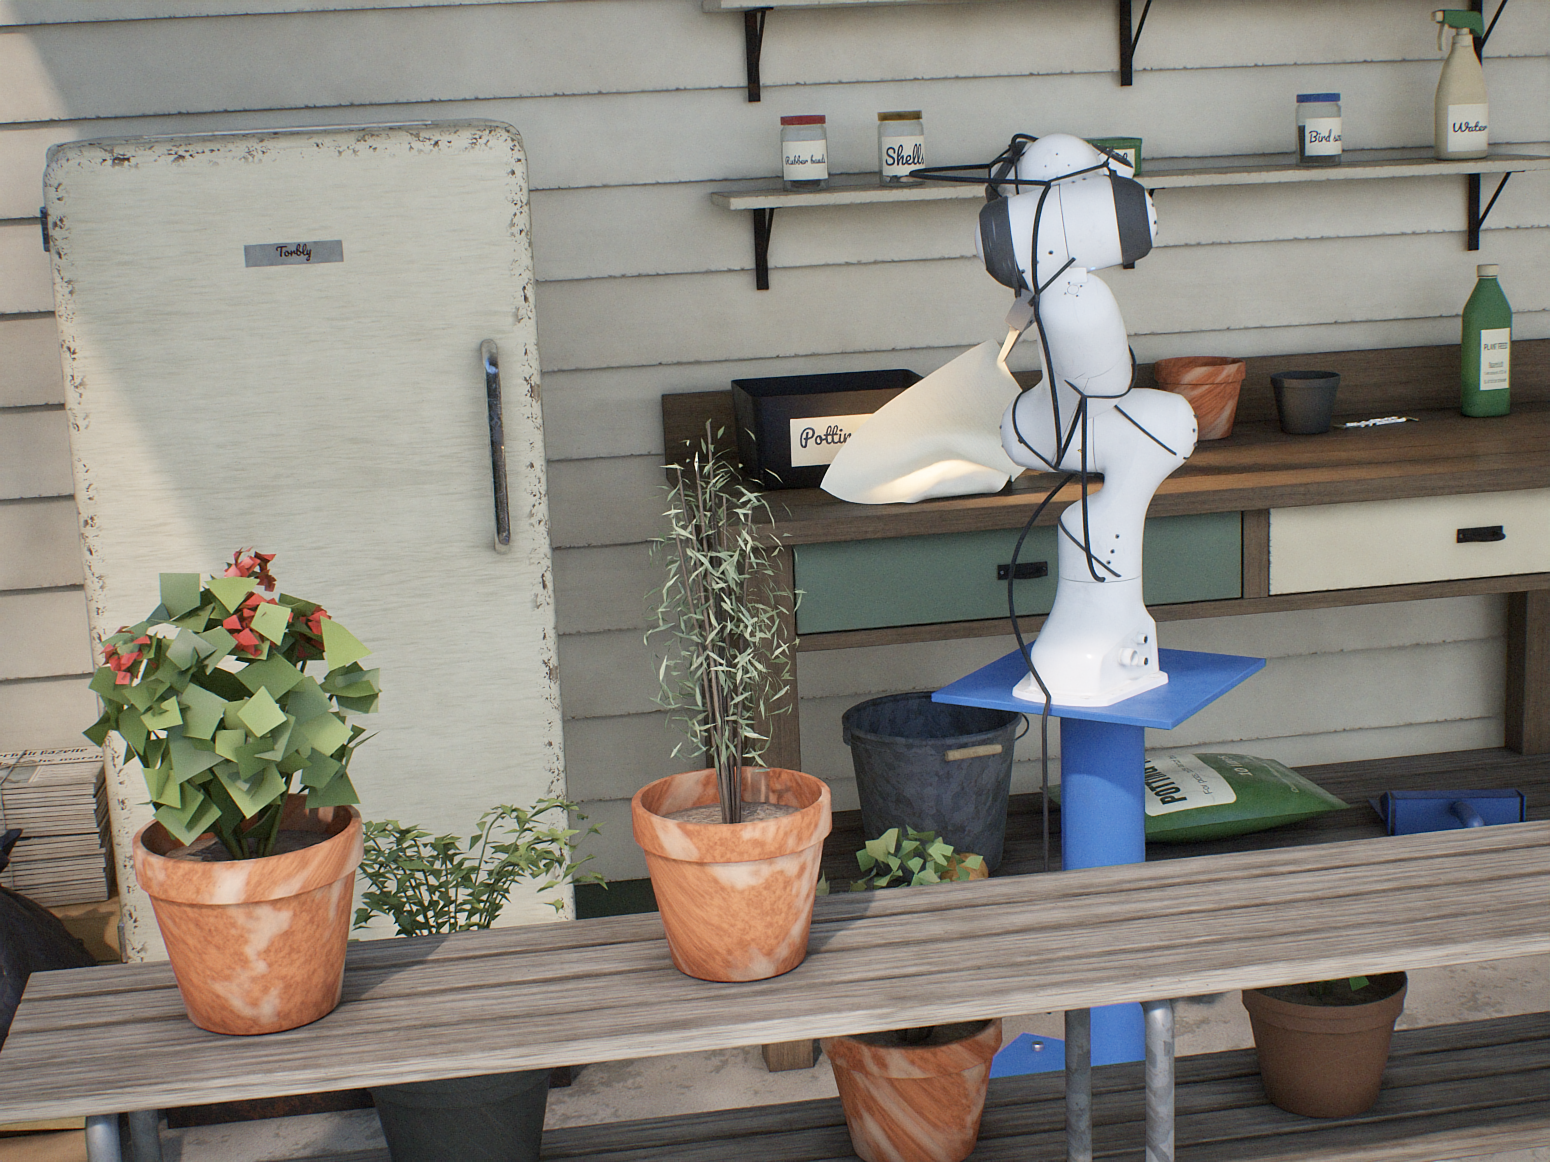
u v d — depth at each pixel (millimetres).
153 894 1719
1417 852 2043
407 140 3050
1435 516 3497
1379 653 4190
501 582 3192
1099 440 2961
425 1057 1702
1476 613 4198
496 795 3253
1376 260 4032
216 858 1779
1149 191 3794
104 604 3104
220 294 3048
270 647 1725
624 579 3914
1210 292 3988
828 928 1925
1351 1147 2179
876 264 3884
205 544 3112
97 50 3596
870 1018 1756
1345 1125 2234
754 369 3884
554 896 3298
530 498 3175
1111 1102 2300
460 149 3064
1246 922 1896
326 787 1753
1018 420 2990
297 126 3406
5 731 3784
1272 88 3937
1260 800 3724
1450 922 1874
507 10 3695
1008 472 3543
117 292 3025
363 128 3109
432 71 3686
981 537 3379
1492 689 4236
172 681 1677
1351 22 3933
